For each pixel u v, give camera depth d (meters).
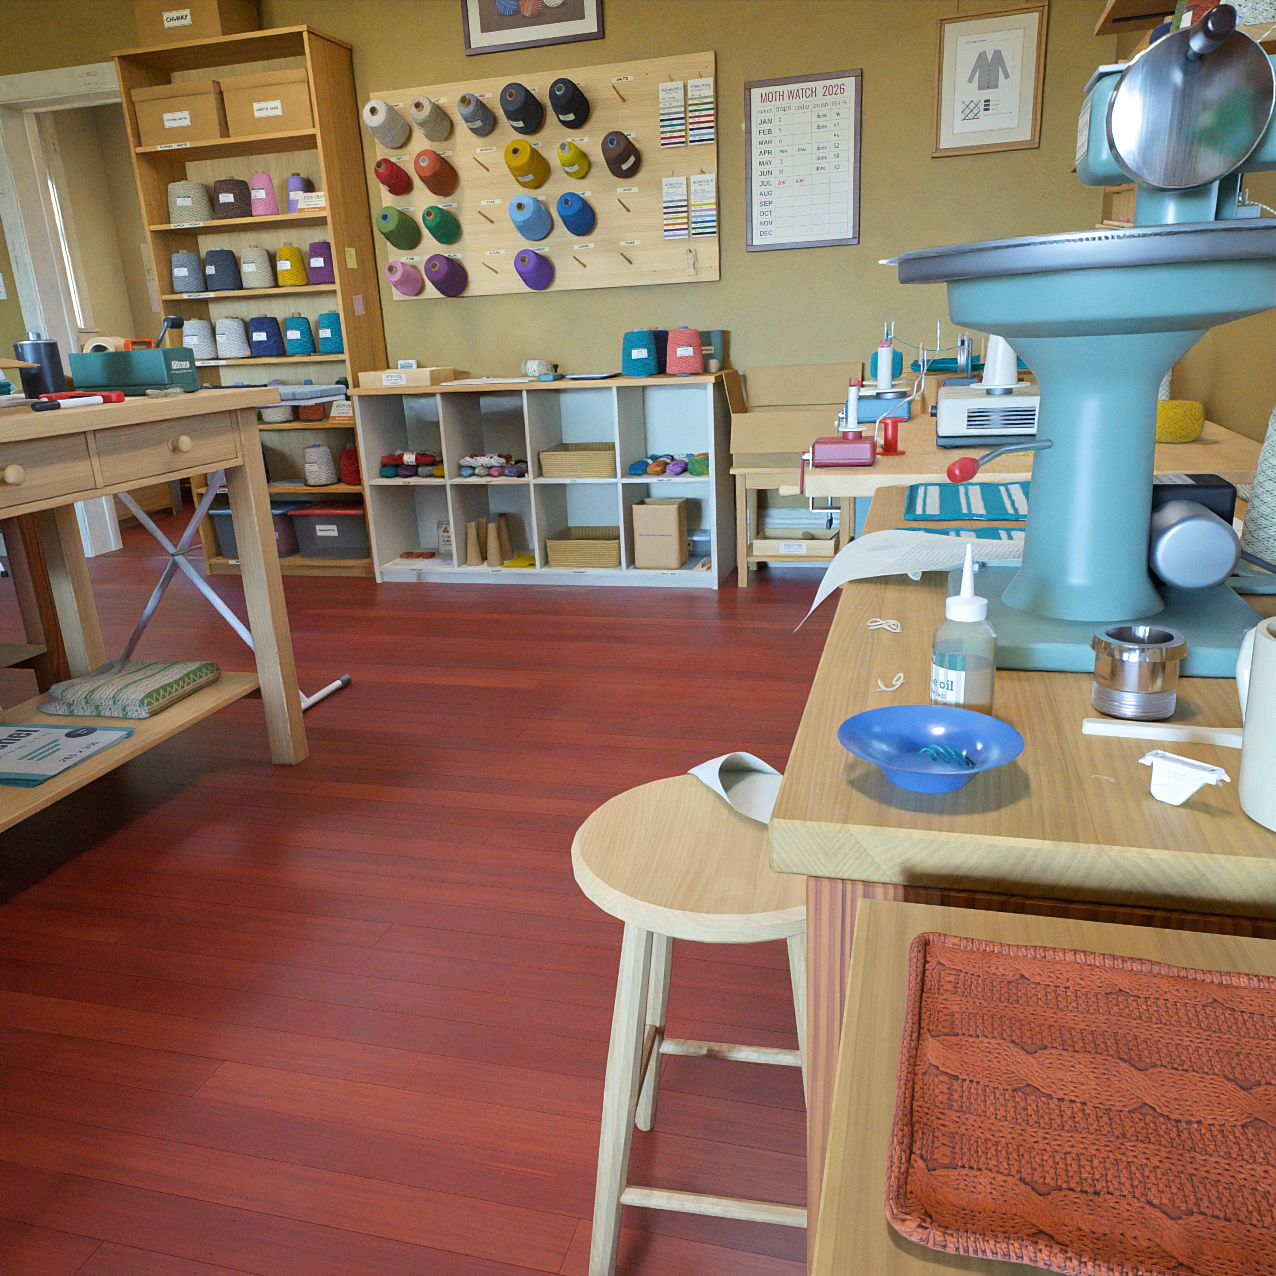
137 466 2.035
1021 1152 0.331
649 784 1.185
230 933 1.857
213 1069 1.514
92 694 2.329
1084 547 0.781
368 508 4.320
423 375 4.092
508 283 4.262
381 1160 1.330
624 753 2.536
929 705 0.627
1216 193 0.681
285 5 4.204
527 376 4.286
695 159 3.928
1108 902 0.511
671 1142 1.333
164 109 4.146
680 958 1.713
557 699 2.926
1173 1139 0.334
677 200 3.968
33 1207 1.291
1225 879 0.492
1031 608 0.807
